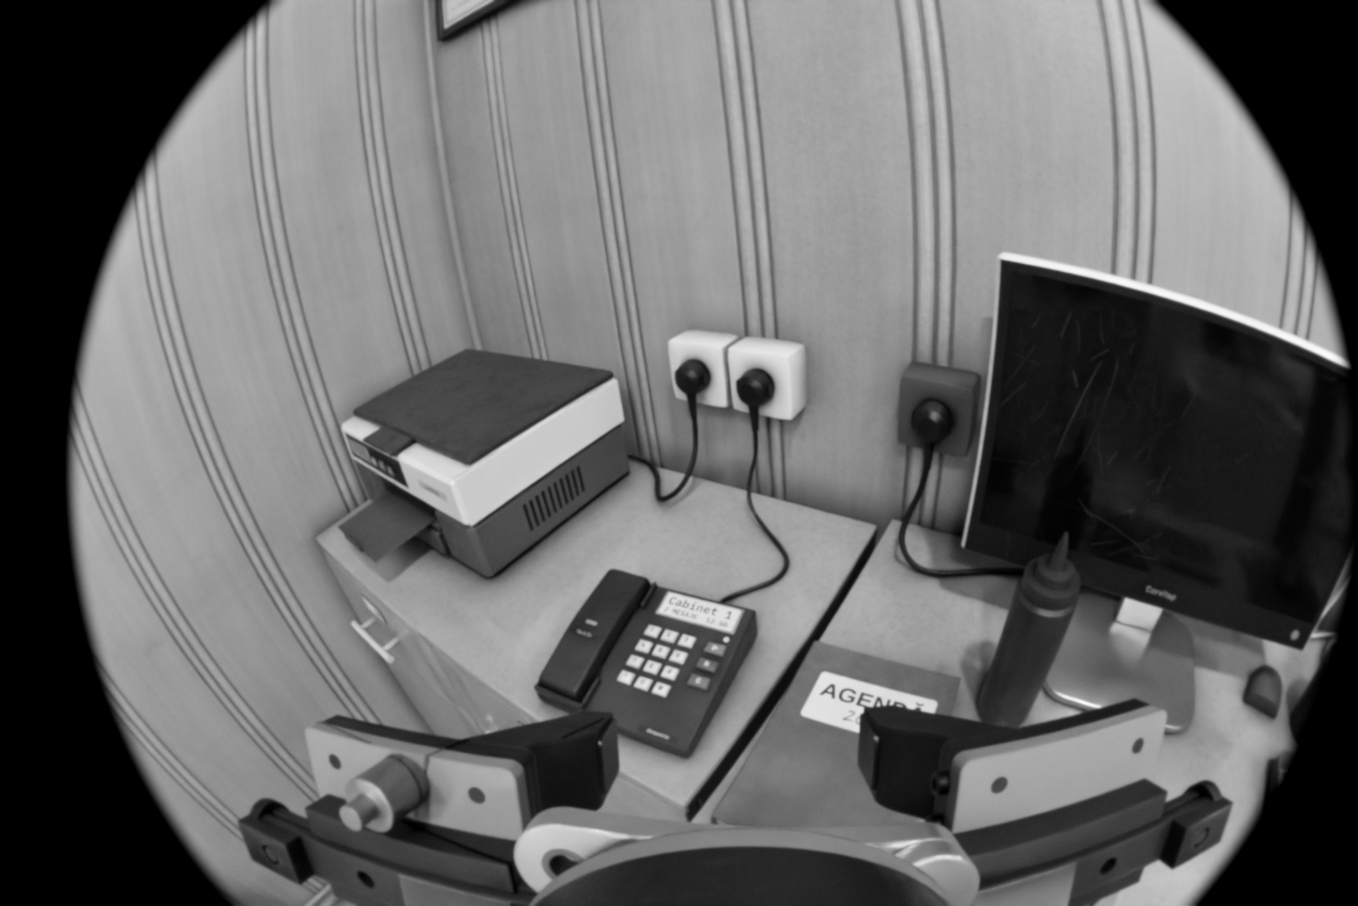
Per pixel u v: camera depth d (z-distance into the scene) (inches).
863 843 2.02
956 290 22.26
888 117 19.81
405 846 2.62
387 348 35.55
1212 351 12.78
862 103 20.03
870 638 22.93
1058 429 17.44
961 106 17.92
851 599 24.95
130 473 20.00
